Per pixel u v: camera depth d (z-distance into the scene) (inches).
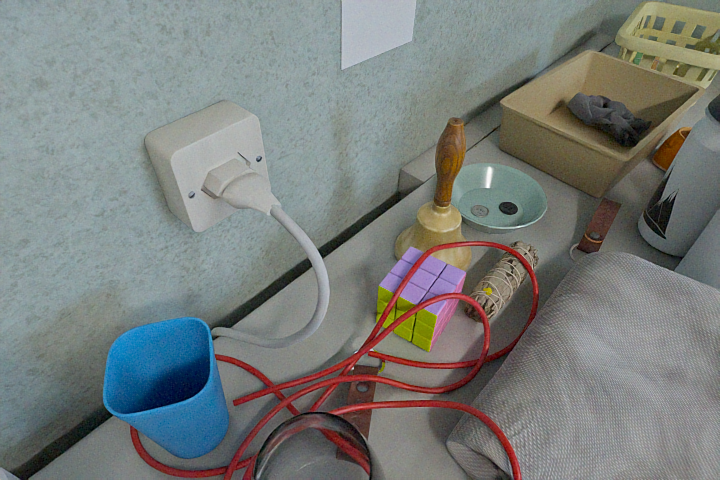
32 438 14.57
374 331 14.98
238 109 13.14
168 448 12.46
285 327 16.72
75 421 15.58
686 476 12.63
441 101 23.29
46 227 11.55
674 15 30.69
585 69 27.69
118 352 11.77
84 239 12.49
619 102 26.20
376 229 20.35
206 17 11.92
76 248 12.44
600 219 19.86
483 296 16.39
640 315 15.01
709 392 14.22
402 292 15.04
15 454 14.39
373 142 20.56
